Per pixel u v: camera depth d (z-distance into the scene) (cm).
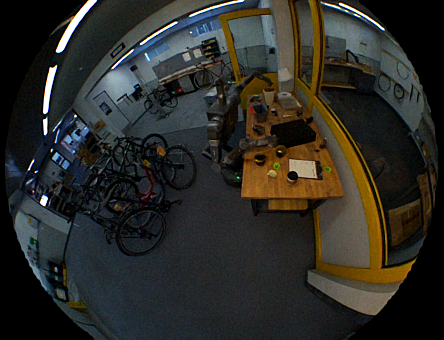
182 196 188.4
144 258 138.9
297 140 88.2
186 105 426.1
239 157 159.1
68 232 207.4
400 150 98.0
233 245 127.6
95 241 174.6
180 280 113.4
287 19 81.8
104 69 154.1
